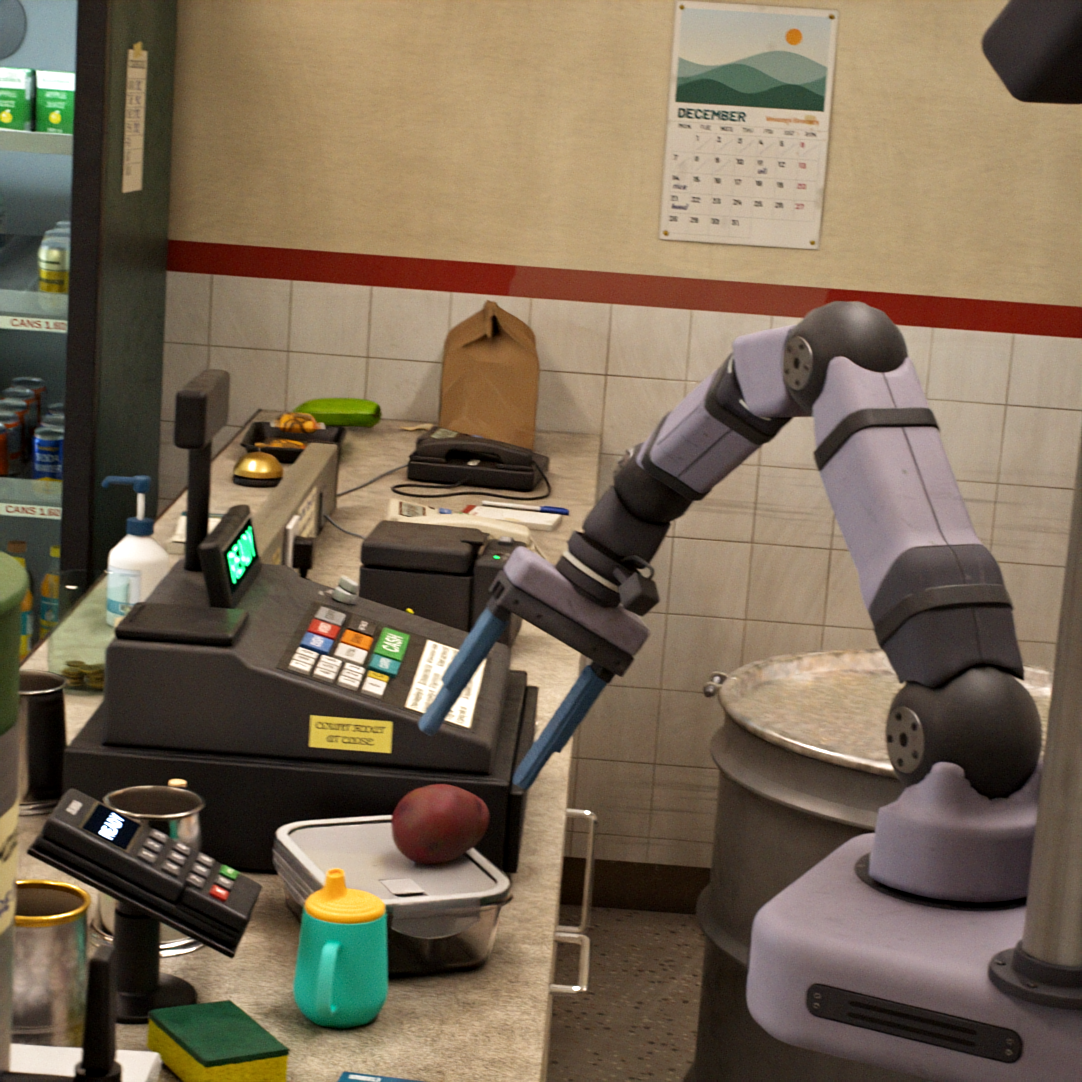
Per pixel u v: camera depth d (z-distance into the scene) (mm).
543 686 3076
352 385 4901
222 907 1993
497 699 2501
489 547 3243
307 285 4865
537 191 4813
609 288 4845
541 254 4837
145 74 4478
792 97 4756
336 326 4879
